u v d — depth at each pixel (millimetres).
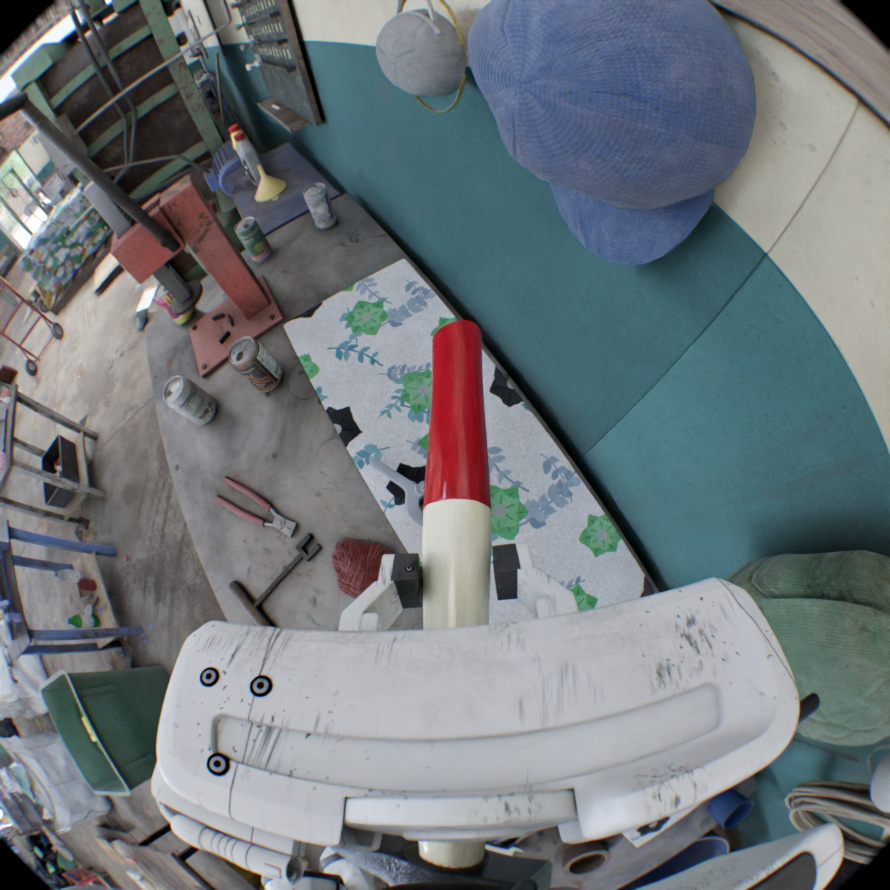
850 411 143
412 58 190
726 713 60
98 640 1132
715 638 82
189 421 688
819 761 184
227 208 1237
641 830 384
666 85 78
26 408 1854
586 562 574
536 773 64
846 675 101
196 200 424
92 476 1599
